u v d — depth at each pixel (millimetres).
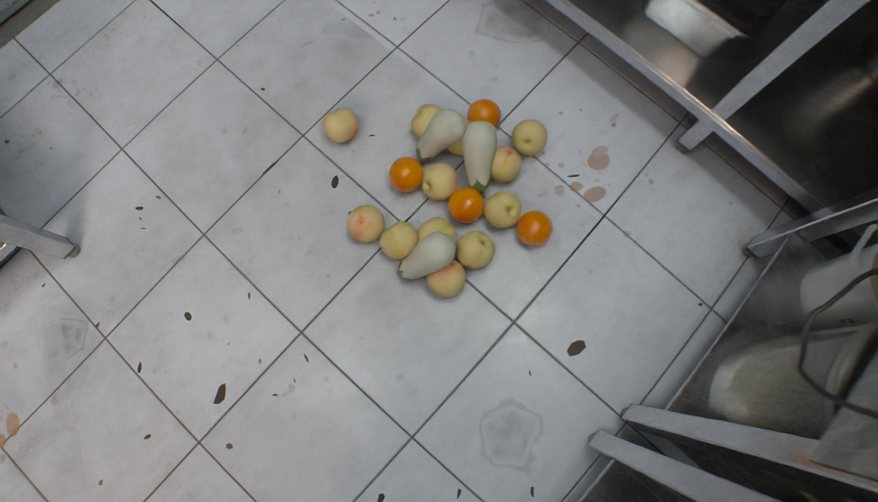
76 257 1161
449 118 1065
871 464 442
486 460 1073
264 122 1238
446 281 1078
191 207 1190
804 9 1099
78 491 1046
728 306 1148
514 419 1092
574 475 1067
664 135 1240
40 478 1051
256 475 1061
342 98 1255
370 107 1248
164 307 1137
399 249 1098
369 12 1309
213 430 1080
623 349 1126
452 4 1316
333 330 1131
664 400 1102
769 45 1076
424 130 1165
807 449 526
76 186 1200
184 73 1269
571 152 1227
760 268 1169
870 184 1006
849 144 1026
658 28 1080
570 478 1065
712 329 1136
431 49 1285
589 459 1074
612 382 1110
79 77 1267
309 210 1190
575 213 1194
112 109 1246
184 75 1267
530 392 1105
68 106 1248
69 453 1064
